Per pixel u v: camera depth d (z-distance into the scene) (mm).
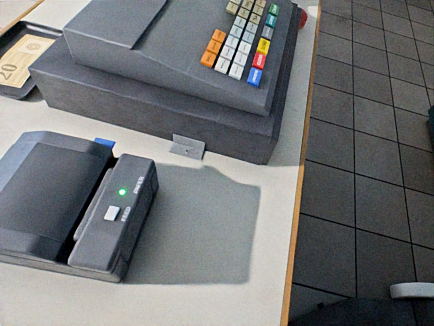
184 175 535
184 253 459
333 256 1392
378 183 1690
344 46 2417
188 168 544
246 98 496
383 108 2073
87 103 525
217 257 466
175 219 487
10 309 379
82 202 378
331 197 1574
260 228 507
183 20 538
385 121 2000
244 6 624
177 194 512
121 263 383
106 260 346
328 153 1742
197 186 528
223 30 565
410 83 2307
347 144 1813
